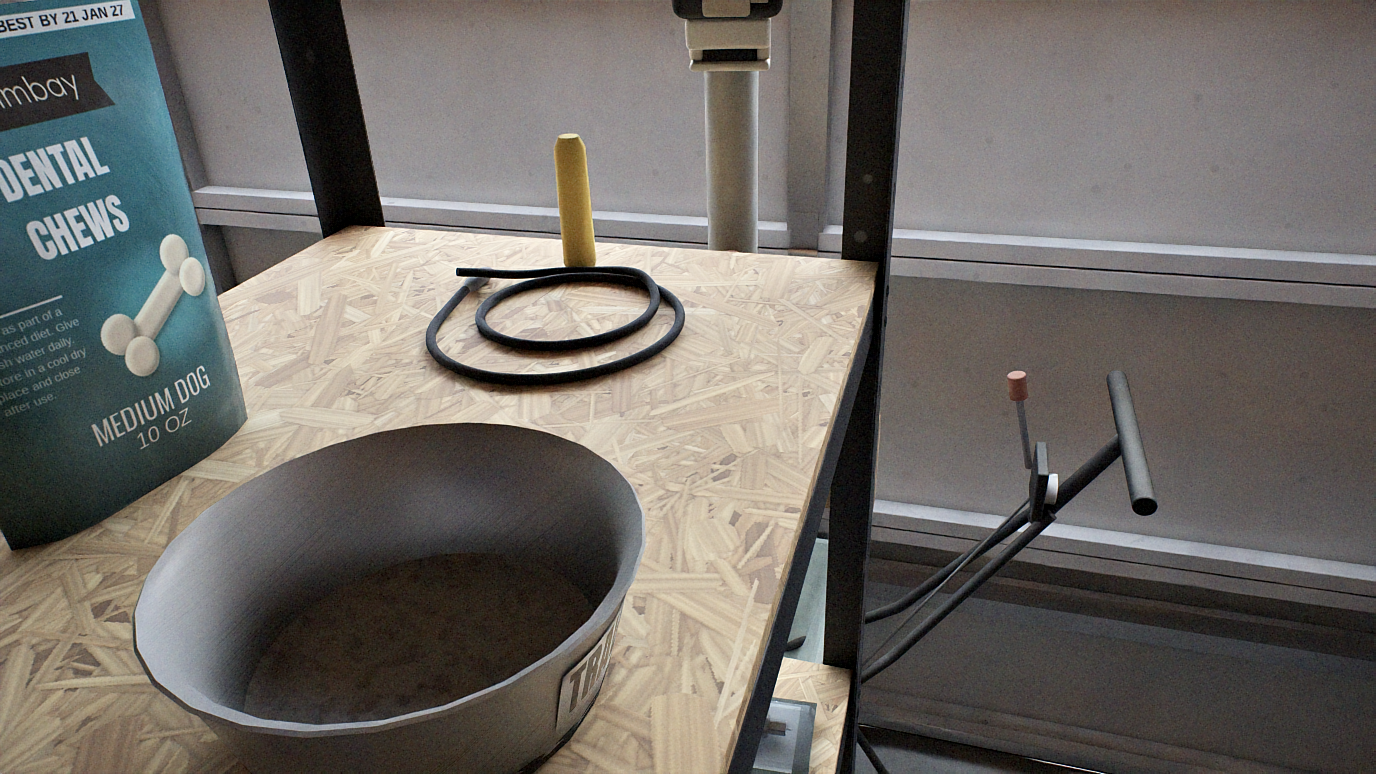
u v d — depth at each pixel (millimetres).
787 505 429
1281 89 1318
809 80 1439
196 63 1766
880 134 657
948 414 1681
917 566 1795
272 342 600
